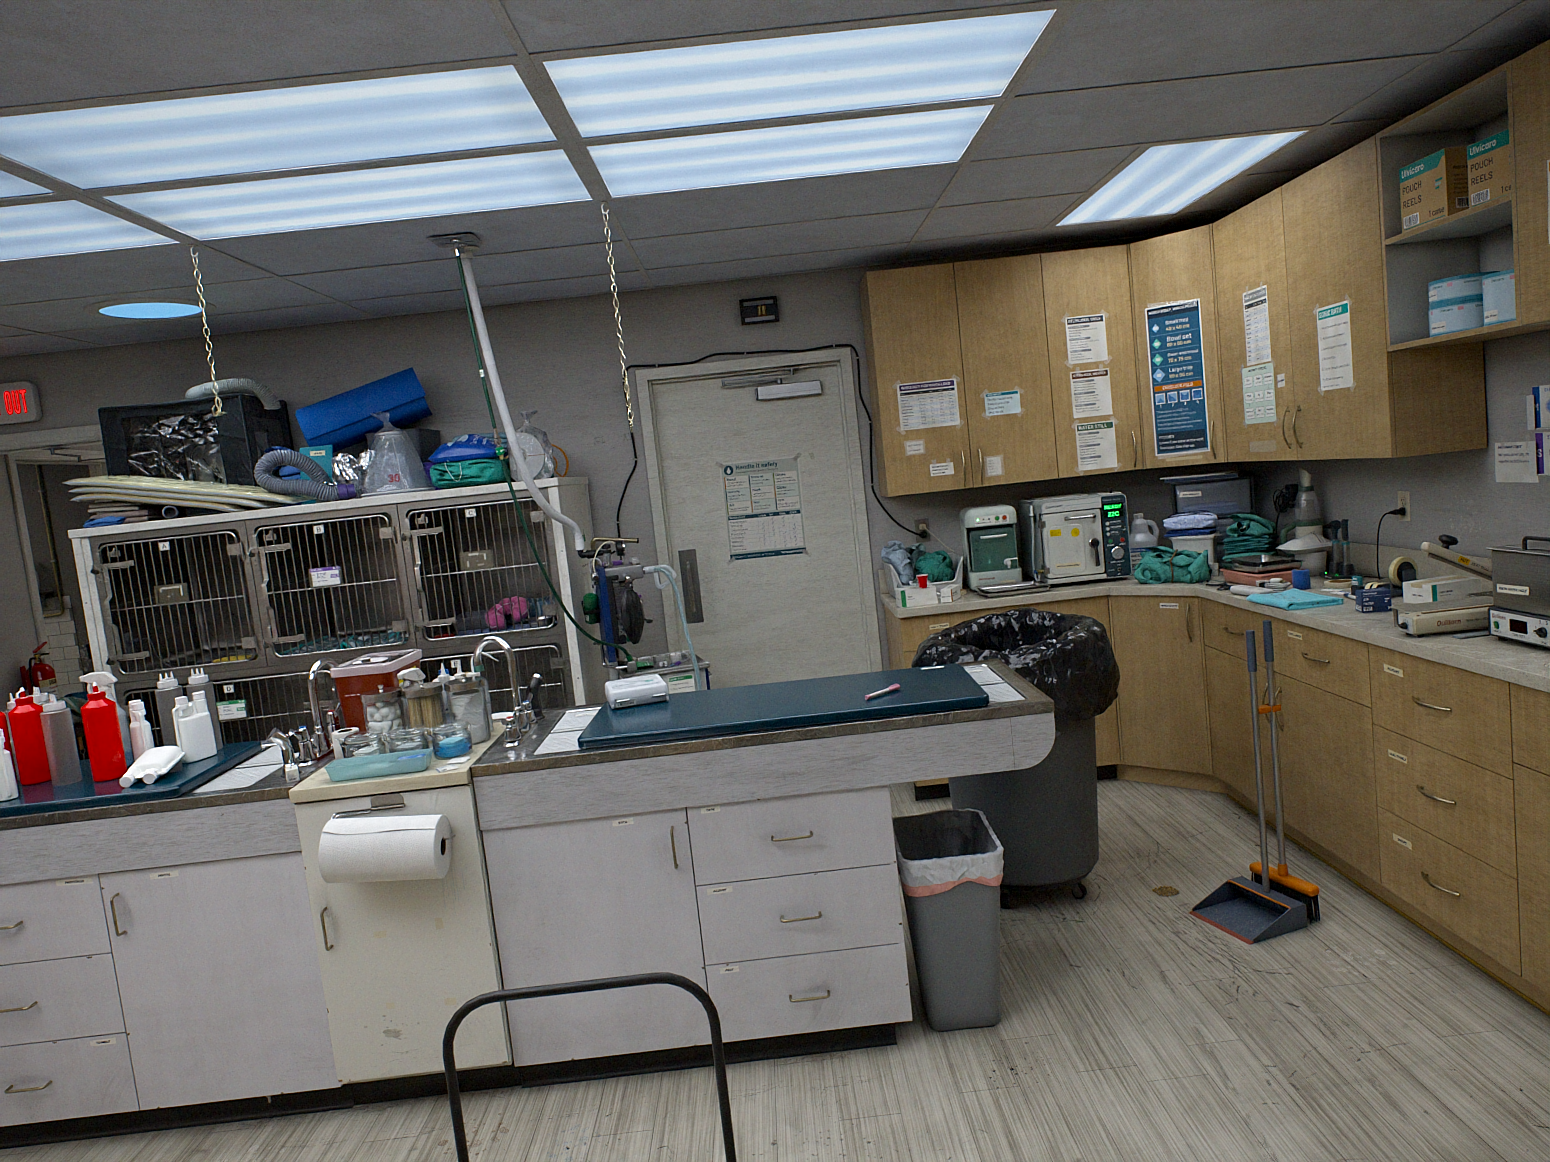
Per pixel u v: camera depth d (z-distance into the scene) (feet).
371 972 9.018
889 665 17.647
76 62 6.912
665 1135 8.494
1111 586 15.486
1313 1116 7.875
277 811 8.926
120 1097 9.167
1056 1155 7.752
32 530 27.078
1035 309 16.087
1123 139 11.388
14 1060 9.112
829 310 17.073
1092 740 11.836
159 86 7.416
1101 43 8.550
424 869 8.443
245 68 7.277
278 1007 9.128
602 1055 9.243
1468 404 11.442
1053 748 11.442
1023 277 16.037
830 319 17.087
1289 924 10.715
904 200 13.043
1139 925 11.226
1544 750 8.327
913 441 16.224
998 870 9.296
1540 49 8.808
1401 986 9.503
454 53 7.400
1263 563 13.973
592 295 16.956
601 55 7.673
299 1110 9.392
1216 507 16.015
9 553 20.577
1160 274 15.743
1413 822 10.192
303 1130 9.113
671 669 14.638
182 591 14.547
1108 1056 8.918
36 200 9.494
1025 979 10.352
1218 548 16.003
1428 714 9.769
